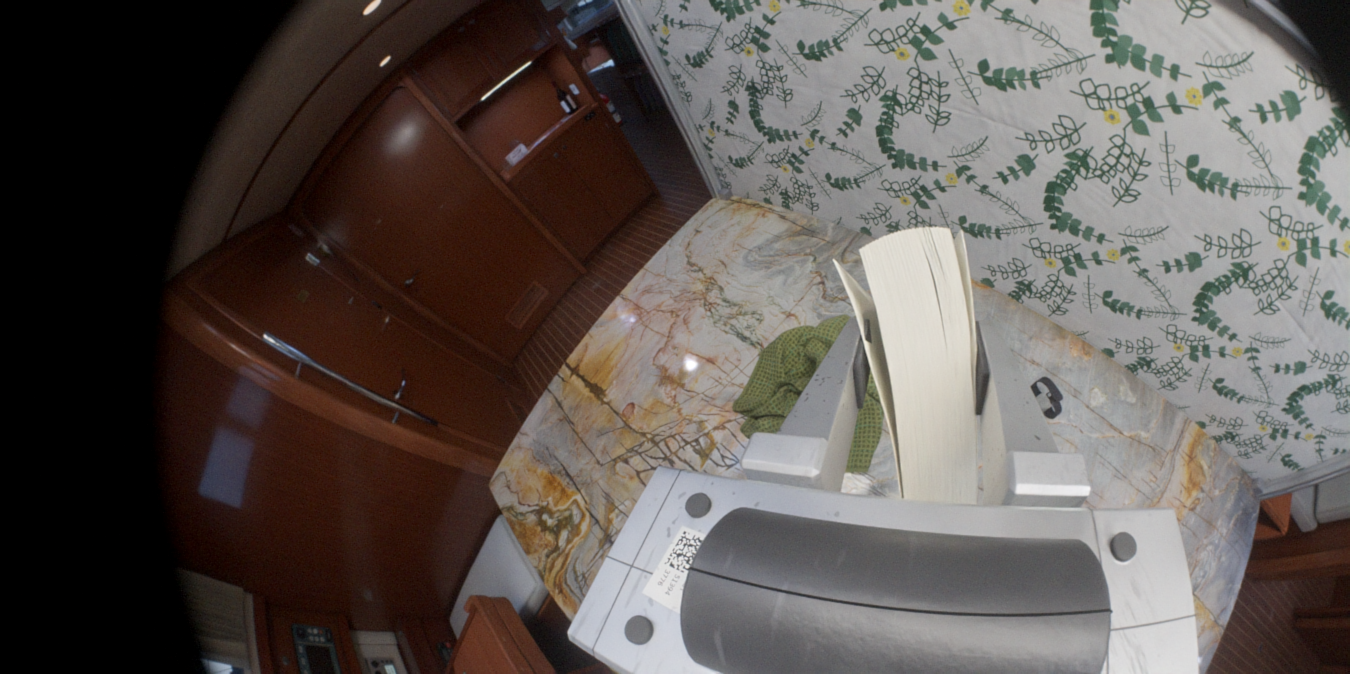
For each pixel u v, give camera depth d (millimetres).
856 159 553
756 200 854
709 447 633
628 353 760
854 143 520
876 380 128
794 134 574
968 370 115
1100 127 230
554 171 1627
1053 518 54
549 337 2075
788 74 441
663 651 53
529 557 637
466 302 1598
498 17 672
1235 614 569
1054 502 63
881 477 549
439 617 960
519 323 2011
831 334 607
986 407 105
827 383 110
